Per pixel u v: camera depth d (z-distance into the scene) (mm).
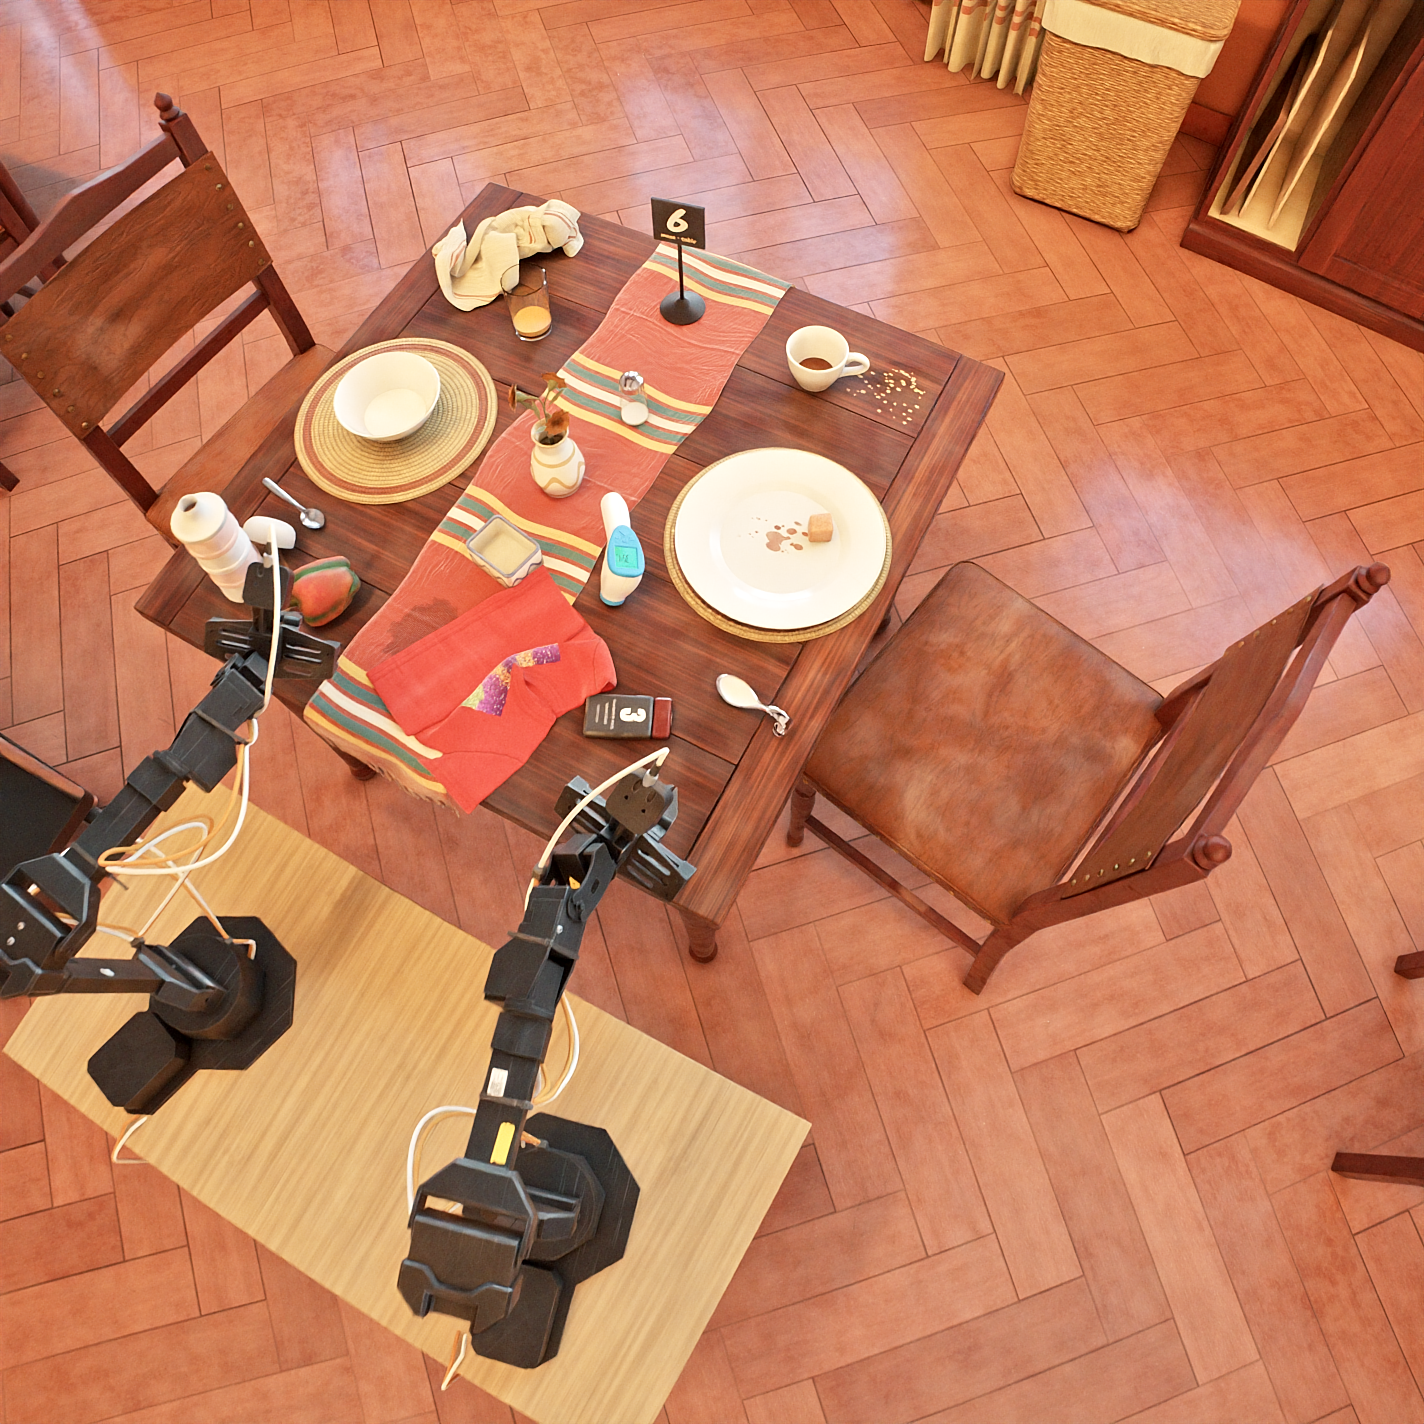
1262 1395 1629
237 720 1047
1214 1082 1834
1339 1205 1744
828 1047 1871
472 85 2864
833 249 2590
